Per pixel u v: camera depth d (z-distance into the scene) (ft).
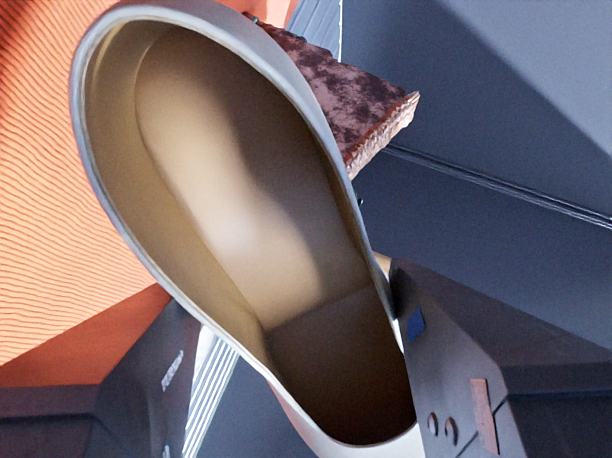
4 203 0.661
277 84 0.313
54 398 0.250
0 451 0.238
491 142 2.601
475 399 0.299
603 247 2.832
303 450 2.583
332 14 1.982
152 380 0.347
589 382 0.258
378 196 2.993
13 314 0.762
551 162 2.553
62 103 0.697
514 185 2.903
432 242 2.890
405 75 2.348
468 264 2.840
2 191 0.650
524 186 2.898
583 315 2.723
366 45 2.252
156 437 0.352
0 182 0.641
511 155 2.643
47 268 0.801
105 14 0.256
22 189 0.683
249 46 0.291
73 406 0.247
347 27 2.186
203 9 0.287
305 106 0.326
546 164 2.590
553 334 0.309
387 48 2.213
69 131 0.732
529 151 2.538
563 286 2.776
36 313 0.816
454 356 0.340
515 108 2.253
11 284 0.732
